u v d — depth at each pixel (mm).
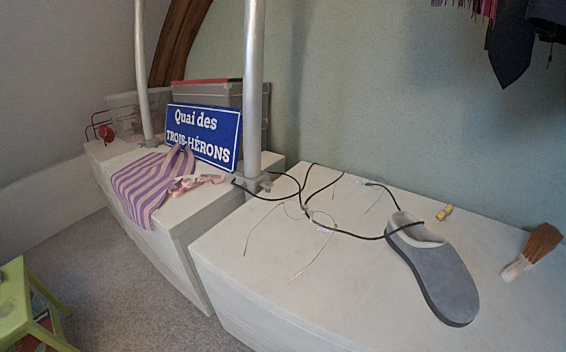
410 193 544
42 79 471
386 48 464
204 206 443
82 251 804
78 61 583
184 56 848
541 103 257
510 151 363
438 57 397
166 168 563
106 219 1083
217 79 548
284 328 277
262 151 771
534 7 60
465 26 314
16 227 583
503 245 318
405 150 558
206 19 716
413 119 509
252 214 430
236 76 769
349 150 660
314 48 571
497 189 420
